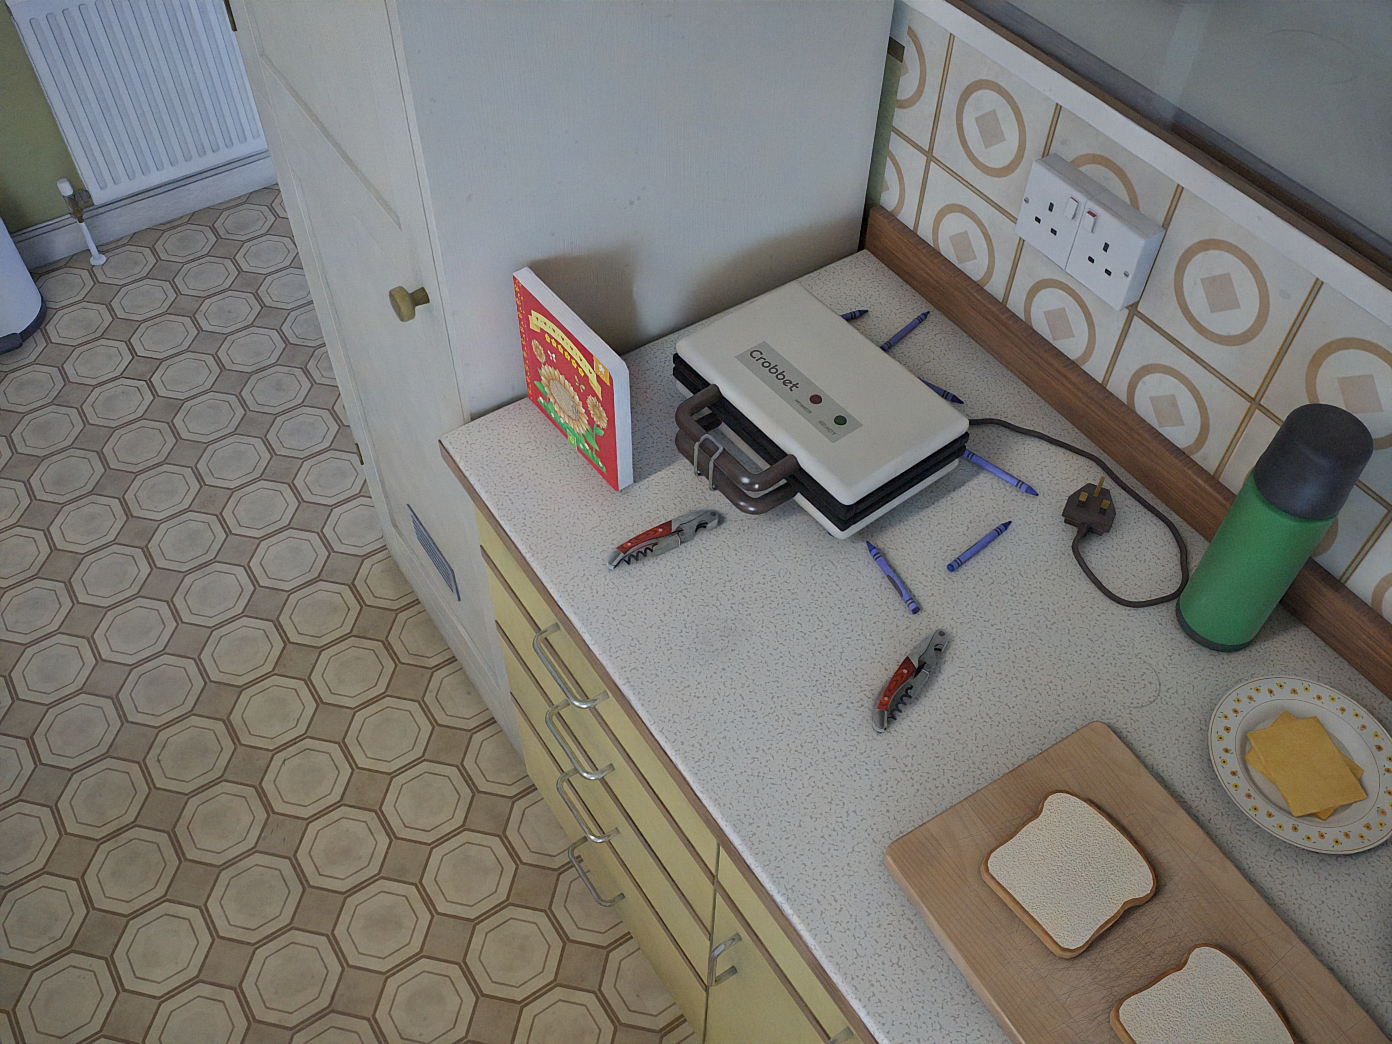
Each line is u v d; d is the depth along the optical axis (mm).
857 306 1402
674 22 1090
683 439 1205
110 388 2547
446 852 1908
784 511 1203
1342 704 1054
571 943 1820
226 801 1954
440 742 2032
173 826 1924
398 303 1192
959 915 924
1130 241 1086
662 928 1501
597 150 1140
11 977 1763
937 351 1357
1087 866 938
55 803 1943
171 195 2876
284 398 2538
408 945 1812
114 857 1888
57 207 2747
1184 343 1124
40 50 2415
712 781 1014
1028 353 1296
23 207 2700
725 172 1260
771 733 1045
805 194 1358
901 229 1400
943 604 1135
